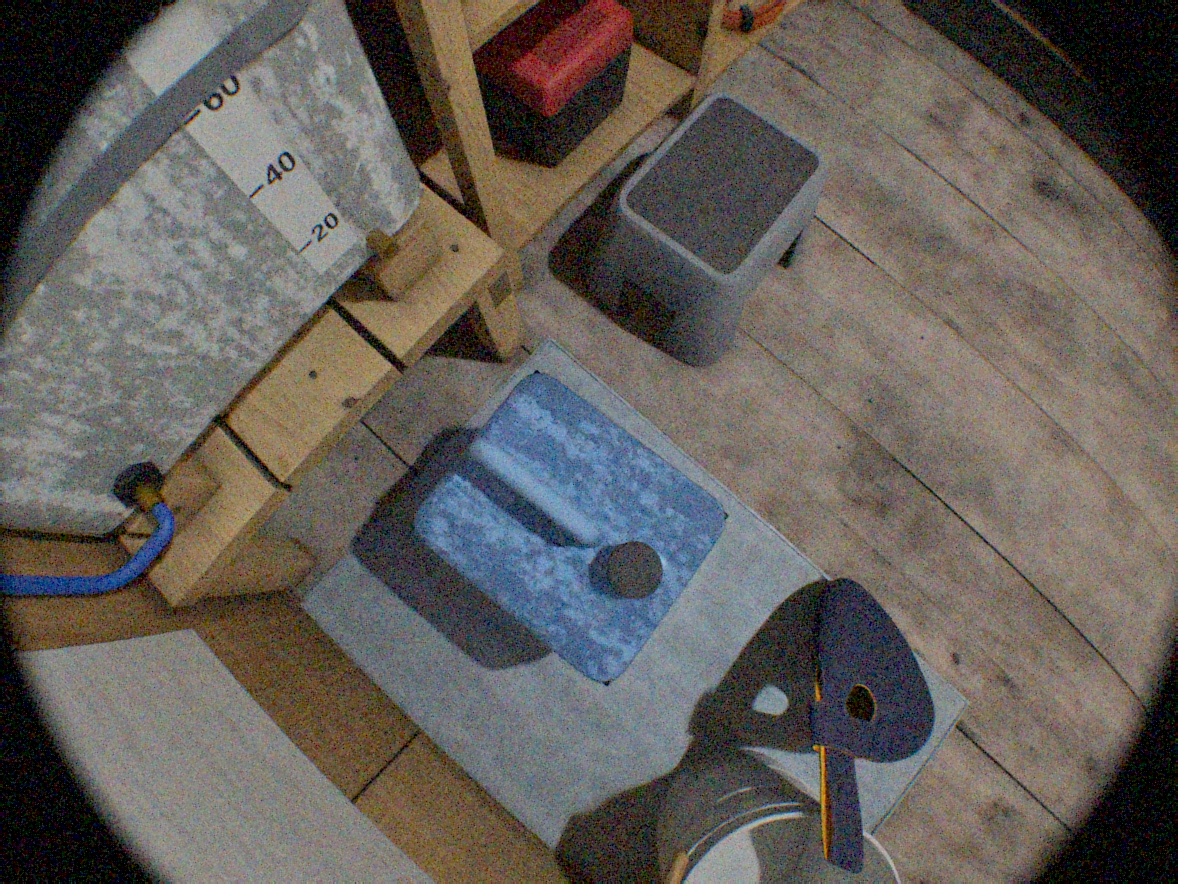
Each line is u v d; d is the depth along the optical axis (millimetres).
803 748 820
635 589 526
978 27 1019
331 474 896
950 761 816
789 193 757
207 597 637
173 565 573
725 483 900
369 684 821
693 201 752
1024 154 1041
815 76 1063
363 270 613
